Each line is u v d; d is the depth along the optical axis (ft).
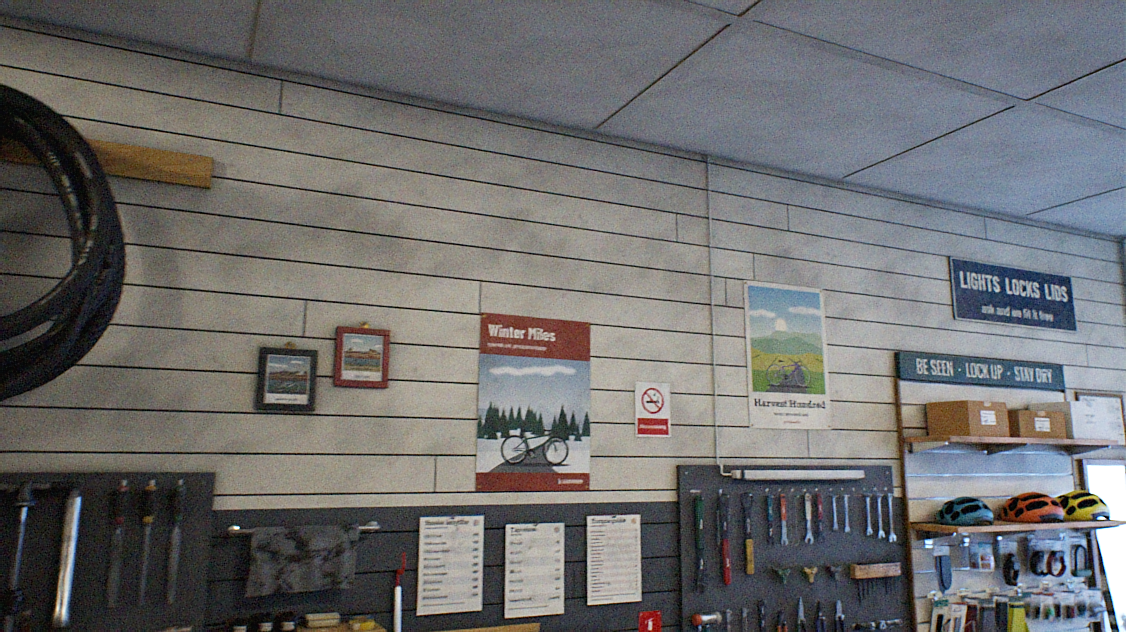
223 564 7.499
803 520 10.394
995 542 11.834
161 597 7.187
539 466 9.006
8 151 7.245
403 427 8.432
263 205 8.192
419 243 8.843
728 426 10.230
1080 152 10.636
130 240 7.614
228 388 7.769
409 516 8.308
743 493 9.988
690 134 10.113
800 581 10.215
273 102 8.409
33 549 6.843
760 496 10.166
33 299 7.198
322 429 8.079
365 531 8.096
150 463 7.381
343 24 7.602
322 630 7.429
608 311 9.732
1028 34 7.721
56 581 6.875
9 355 6.381
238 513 7.626
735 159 10.939
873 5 7.244
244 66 8.341
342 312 8.358
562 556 8.924
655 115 9.564
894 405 11.508
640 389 9.732
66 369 6.973
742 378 10.427
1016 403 12.548
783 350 10.789
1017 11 7.329
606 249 9.863
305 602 7.749
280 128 8.396
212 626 7.379
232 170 8.120
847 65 8.339
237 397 7.790
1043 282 13.378
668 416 9.840
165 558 7.251
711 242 10.539
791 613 10.075
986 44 7.909
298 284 8.213
